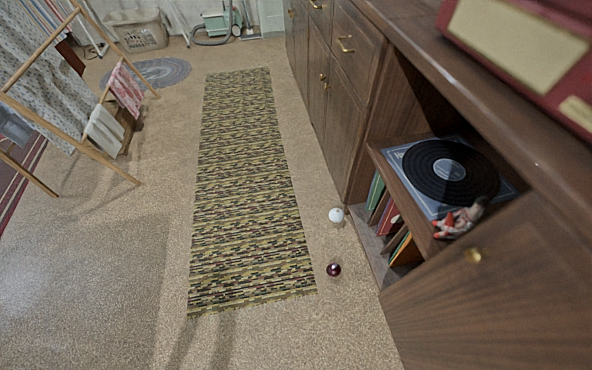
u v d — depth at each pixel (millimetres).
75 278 1008
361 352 828
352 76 679
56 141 1024
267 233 1097
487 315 352
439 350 503
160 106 1707
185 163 1375
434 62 358
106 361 835
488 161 655
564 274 240
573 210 221
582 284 227
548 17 246
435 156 672
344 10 644
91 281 999
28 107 931
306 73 1293
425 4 493
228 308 921
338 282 966
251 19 2449
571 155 242
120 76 1395
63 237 1122
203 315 910
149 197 1242
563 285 243
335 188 1240
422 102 631
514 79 290
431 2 499
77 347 862
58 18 1155
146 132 1546
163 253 1061
